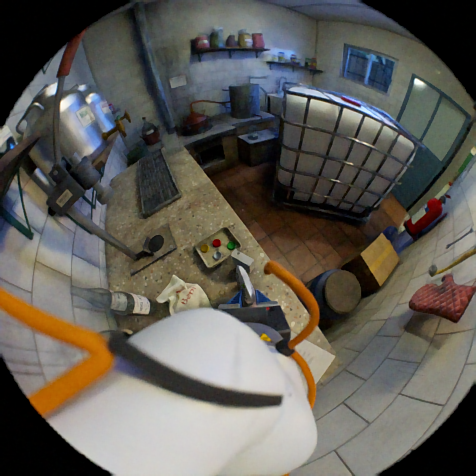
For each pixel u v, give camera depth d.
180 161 0.759
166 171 0.693
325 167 1.030
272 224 1.540
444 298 0.146
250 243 0.501
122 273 0.468
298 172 1.125
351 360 0.382
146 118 1.288
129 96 0.886
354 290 0.733
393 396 0.102
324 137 0.805
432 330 0.152
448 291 0.142
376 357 0.289
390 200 1.681
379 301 0.615
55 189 0.133
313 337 0.357
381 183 0.932
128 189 0.696
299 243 1.430
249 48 0.826
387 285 0.678
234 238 0.503
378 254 0.793
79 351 0.161
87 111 0.171
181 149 0.833
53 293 0.168
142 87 0.887
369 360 0.304
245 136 1.724
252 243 0.501
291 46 0.928
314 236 1.457
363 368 0.291
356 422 0.106
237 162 1.974
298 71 1.444
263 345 0.051
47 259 0.180
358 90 1.160
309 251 1.387
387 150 0.665
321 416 0.199
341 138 0.761
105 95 0.655
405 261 0.672
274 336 0.103
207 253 0.488
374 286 0.750
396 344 0.258
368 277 0.787
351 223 1.509
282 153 1.096
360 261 0.822
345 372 0.340
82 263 0.345
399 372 0.154
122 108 0.960
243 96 1.332
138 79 0.759
